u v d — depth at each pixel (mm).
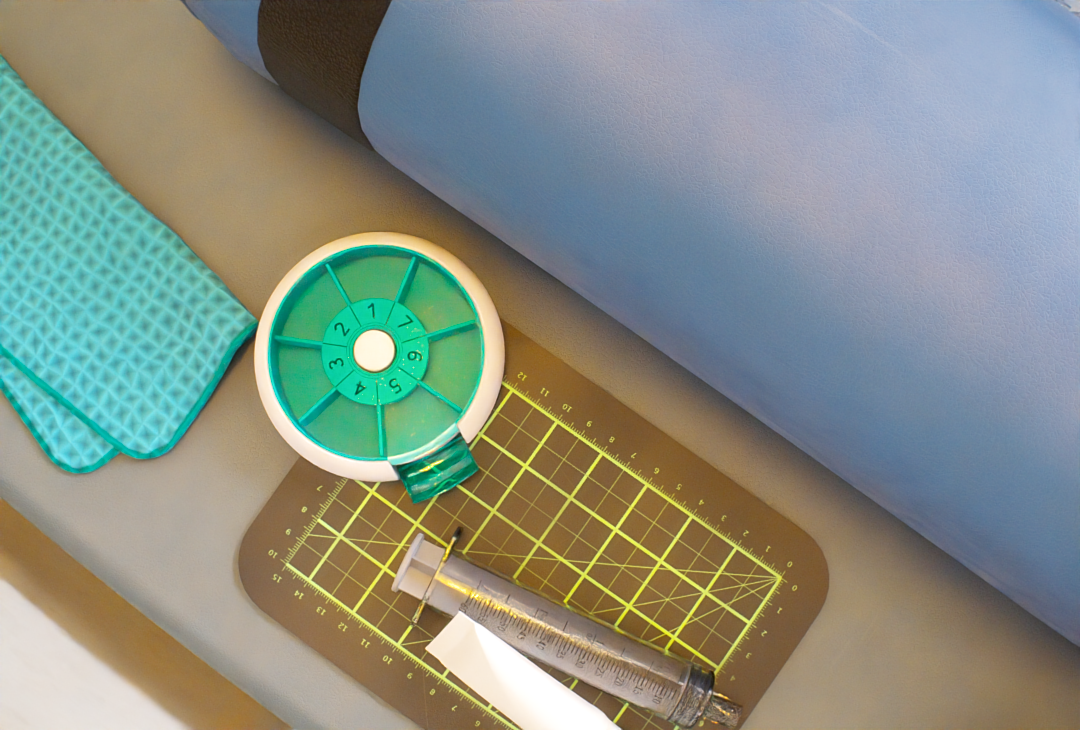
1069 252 378
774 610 521
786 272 395
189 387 531
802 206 388
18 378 536
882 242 385
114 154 555
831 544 528
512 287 545
